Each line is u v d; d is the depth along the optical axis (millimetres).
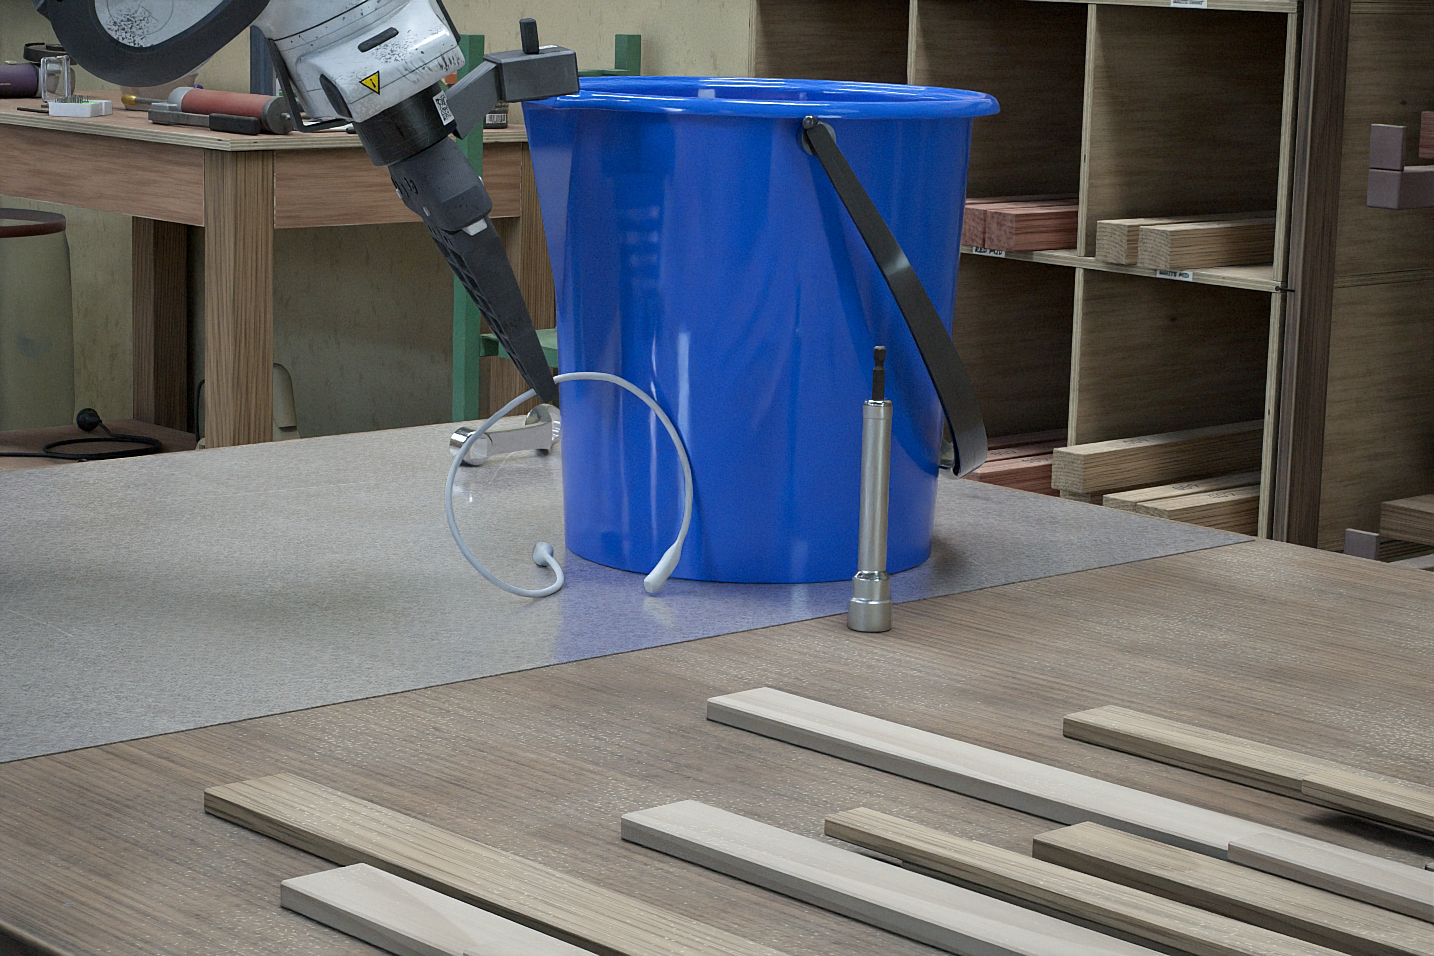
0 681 1451
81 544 1774
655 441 1715
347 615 1611
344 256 5493
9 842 1202
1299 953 1057
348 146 4702
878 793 1307
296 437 5003
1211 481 3535
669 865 1197
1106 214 3517
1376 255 3413
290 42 1586
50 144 4951
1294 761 1339
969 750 1342
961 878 1155
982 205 3615
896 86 1876
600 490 1748
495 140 4893
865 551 1607
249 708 1415
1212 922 1088
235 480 1991
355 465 2059
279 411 4985
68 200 4927
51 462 5383
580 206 1725
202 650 1525
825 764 1350
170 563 1729
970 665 1543
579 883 1138
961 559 1804
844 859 1177
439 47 1547
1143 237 3400
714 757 1357
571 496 1780
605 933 1082
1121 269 3461
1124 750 1383
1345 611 1695
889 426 1598
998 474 3571
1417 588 1762
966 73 3728
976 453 1751
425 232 5313
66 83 5059
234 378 4636
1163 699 1484
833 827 1203
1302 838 1222
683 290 1689
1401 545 3528
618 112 1688
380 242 5411
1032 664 1549
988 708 1457
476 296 1670
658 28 4826
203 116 4727
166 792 1277
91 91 5700
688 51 4780
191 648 1528
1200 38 3585
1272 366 3321
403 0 1586
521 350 1660
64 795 1268
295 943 1093
